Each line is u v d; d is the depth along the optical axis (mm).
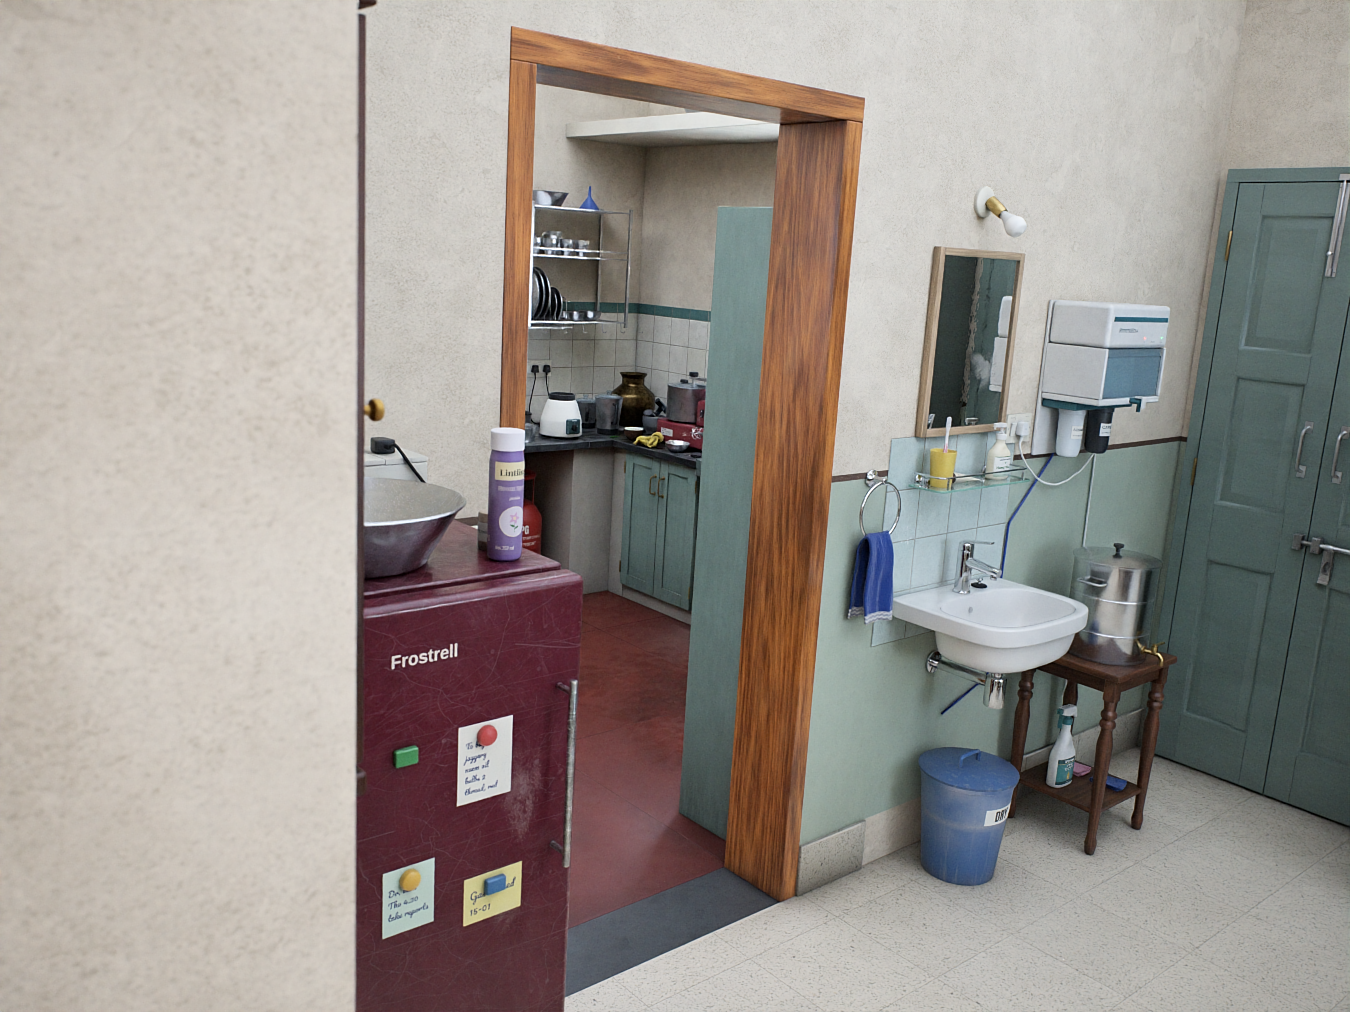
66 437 537
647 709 4557
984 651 3095
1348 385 3773
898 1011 2793
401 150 2092
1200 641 4235
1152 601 3554
